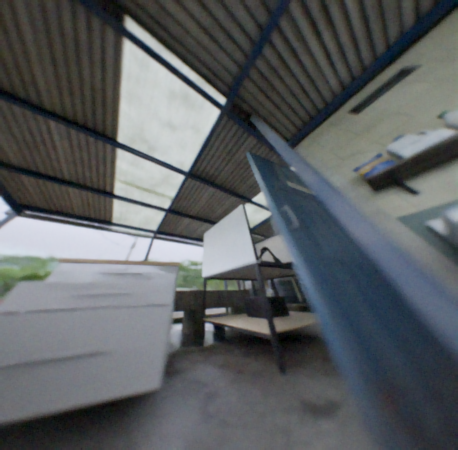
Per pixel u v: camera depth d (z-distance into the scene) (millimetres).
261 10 877
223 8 862
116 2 811
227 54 1035
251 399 585
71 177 1866
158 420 502
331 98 1346
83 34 944
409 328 506
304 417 490
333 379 697
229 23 908
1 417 400
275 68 1126
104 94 1210
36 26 905
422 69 944
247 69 1054
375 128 1055
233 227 1705
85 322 575
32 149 1528
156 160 1746
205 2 837
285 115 1452
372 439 276
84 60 1038
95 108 1283
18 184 1883
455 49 845
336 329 375
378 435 271
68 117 1317
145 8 837
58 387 459
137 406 572
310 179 563
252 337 1455
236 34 950
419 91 916
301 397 585
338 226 905
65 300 708
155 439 434
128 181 1992
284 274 1991
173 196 2313
